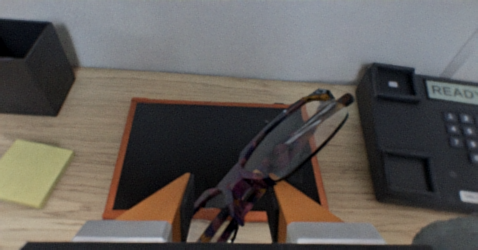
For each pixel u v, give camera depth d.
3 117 0.420
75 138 0.409
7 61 0.351
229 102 0.458
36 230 0.331
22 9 0.424
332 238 0.093
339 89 0.513
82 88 0.466
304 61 0.490
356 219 0.370
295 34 0.451
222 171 0.382
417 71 0.504
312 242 0.092
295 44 0.465
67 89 0.452
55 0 0.413
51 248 0.080
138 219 0.109
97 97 0.457
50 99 0.407
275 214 0.124
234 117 0.439
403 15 0.426
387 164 0.376
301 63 0.494
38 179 0.358
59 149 0.386
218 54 0.481
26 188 0.350
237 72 0.510
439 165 0.389
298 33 0.450
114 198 0.349
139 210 0.115
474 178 0.384
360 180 0.405
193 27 0.444
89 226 0.097
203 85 0.492
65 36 0.458
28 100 0.402
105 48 0.474
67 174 0.375
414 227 0.370
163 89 0.479
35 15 0.431
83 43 0.467
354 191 0.394
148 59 0.490
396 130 0.410
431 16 0.427
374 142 0.405
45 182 0.357
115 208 0.342
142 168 0.376
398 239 0.359
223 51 0.477
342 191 0.393
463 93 0.445
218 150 0.402
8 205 0.346
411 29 0.443
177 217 0.118
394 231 0.365
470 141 0.405
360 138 0.450
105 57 0.488
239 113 0.445
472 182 0.381
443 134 0.411
